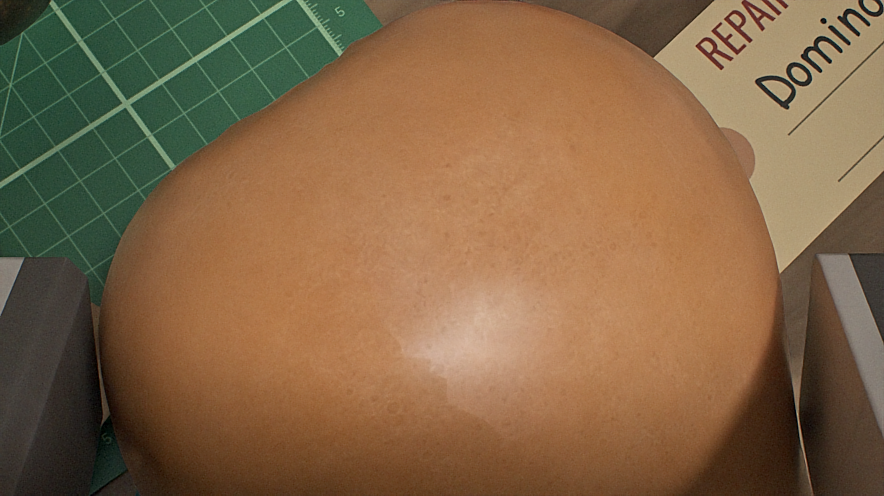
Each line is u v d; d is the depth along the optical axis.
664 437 0.192
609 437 0.189
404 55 0.198
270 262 0.187
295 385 0.185
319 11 0.535
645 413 0.190
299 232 0.187
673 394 0.192
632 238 0.190
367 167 0.188
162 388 0.193
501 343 0.184
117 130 0.524
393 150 0.188
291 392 0.185
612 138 0.194
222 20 0.533
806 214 0.531
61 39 0.529
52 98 0.525
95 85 0.527
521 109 0.191
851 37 0.544
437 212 0.185
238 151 0.196
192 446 0.192
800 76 0.540
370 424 0.184
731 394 0.198
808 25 0.544
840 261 0.206
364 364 0.183
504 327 0.184
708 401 0.195
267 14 0.534
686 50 0.540
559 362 0.186
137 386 0.197
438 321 0.183
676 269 0.193
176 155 0.523
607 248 0.189
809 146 0.536
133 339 0.197
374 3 0.540
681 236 0.194
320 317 0.184
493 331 0.184
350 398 0.184
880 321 0.195
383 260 0.184
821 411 0.206
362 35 0.534
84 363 0.207
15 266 0.207
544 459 0.187
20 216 0.517
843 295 0.200
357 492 0.187
